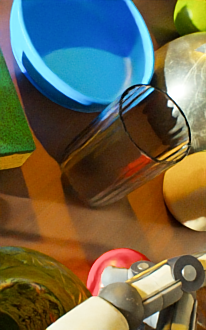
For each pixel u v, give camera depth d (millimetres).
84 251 413
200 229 473
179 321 193
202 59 489
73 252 407
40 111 447
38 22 480
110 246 429
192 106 488
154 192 482
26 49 423
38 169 421
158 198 482
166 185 472
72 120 463
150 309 187
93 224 429
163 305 191
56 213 413
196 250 481
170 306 200
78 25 508
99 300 181
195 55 494
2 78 398
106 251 425
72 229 416
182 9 575
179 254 468
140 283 191
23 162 401
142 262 236
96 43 512
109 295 183
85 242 417
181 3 579
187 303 206
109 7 522
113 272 231
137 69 513
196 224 466
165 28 599
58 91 434
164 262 200
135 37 520
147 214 466
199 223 465
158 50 541
